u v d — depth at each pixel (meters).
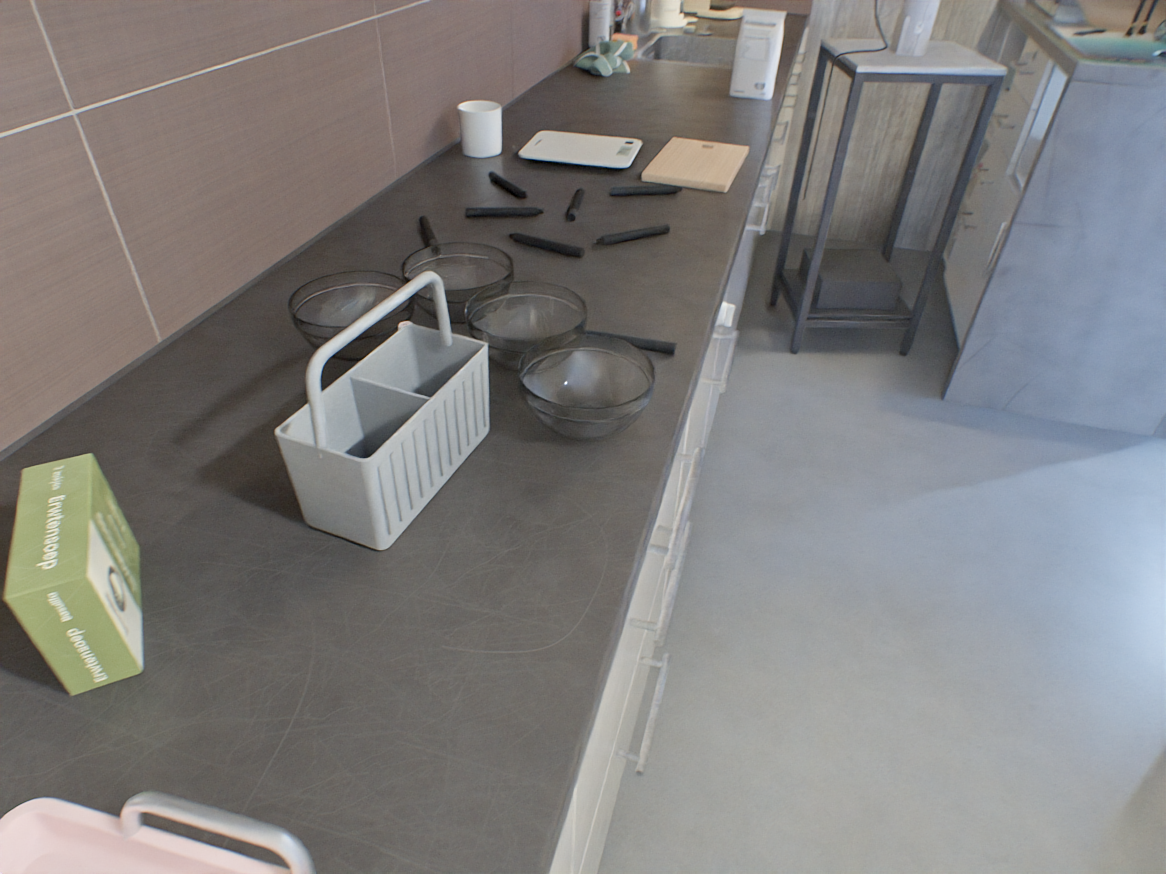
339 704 0.522
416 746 0.499
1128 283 2.010
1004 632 1.653
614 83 1.970
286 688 0.531
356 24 1.138
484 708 0.522
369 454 0.717
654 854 1.266
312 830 0.455
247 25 0.923
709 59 2.539
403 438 0.606
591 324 0.954
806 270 2.624
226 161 0.932
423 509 0.678
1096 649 1.623
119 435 0.752
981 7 2.729
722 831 1.299
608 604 0.598
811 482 2.036
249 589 0.601
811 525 1.904
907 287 2.992
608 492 0.703
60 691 0.525
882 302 2.504
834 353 2.575
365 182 1.244
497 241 1.151
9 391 0.717
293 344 0.898
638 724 1.455
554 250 1.122
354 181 1.212
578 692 0.534
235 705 0.519
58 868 0.428
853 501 1.980
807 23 2.909
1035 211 1.970
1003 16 2.727
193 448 0.739
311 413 0.564
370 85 1.204
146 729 0.504
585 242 1.156
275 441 0.751
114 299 0.812
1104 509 1.980
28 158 0.692
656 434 0.775
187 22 0.835
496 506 0.684
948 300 2.911
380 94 1.237
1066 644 1.632
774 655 1.589
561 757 0.495
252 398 0.808
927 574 1.782
